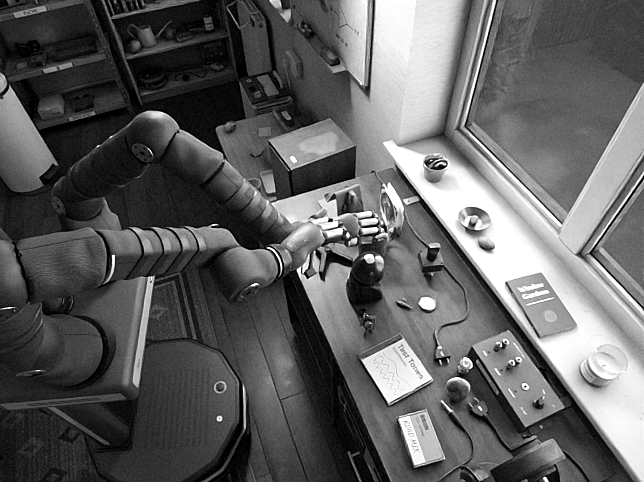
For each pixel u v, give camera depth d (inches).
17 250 19.67
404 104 54.03
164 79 131.81
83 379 35.09
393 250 50.83
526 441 27.34
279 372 77.35
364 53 58.58
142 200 106.24
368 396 40.21
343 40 63.81
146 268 25.13
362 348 43.27
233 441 61.44
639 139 33.38
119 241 22.70
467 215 50.27
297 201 56.42
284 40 95.16
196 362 68.20
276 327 83.03
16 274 18.92
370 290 44.74
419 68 50.78
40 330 25.89
